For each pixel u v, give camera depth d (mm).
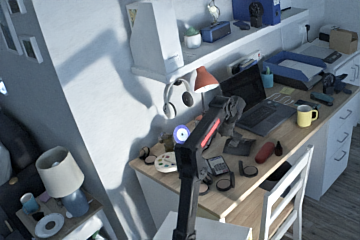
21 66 1547
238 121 1899
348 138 2377
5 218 1876
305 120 1790
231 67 2043
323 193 2413
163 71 1410
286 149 1702
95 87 1433
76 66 1315
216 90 2074
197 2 1656
